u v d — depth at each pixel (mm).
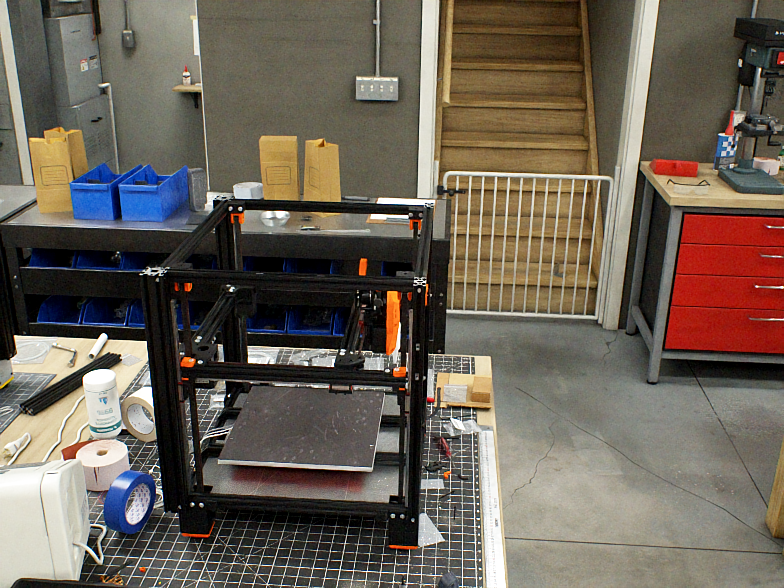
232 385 2018
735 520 2977
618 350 4234
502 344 4278
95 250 2869
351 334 1645
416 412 1492
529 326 4488
